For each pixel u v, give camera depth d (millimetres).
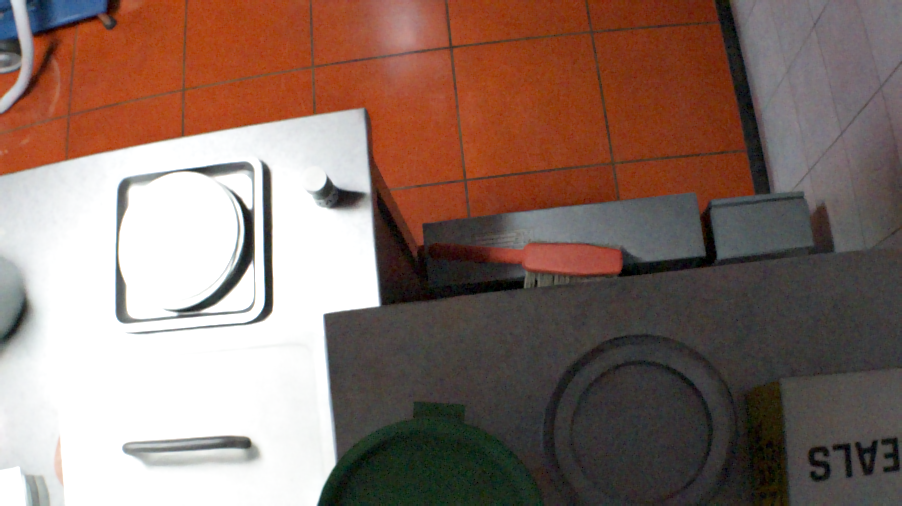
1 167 2114
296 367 890
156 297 1074
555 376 539
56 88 2146
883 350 536
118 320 1088
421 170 2070
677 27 2116
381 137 2087
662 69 2098
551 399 430
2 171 2112
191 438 841
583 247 1392
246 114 2109
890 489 443
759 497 505
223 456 877
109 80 2142
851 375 454
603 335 543
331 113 1146
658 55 2104
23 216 1138
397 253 1522
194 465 876
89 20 2179
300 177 1132
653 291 546
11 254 1129
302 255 1114
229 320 1080
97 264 1121
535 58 2111
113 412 888
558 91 2094
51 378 1097
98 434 884
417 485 420
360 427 537
